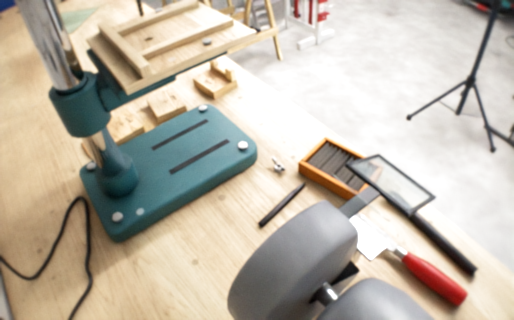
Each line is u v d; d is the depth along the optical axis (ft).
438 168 5.878
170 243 1.858
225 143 2.192
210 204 2.018
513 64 8.102
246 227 1.900
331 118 6.913
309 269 0.972
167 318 1.579
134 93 1.435
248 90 2.734
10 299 1.644
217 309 1.601
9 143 2.540
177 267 1.760
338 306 1.018
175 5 1.871
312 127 2.401
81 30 3.873
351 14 10.132
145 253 1.824
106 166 1.813
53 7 1.195
